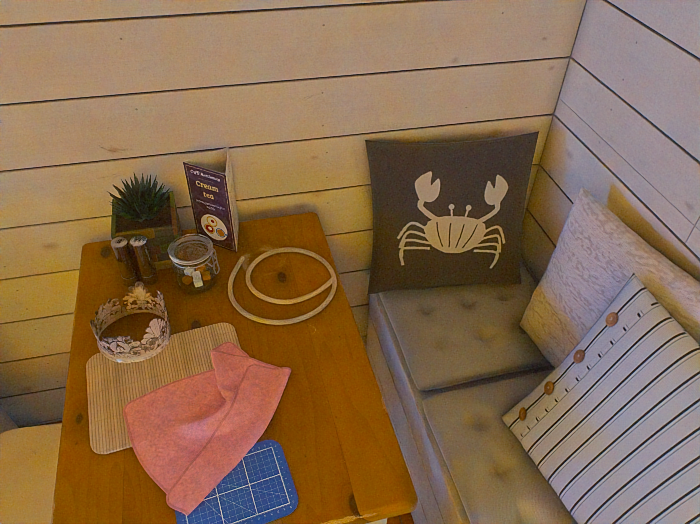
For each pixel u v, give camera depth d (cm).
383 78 131.7
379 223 146.2
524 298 156.4
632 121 121.7
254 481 91.6
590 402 106.1
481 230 145.2
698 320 102.6
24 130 120.6
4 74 112.4
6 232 135.4
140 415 99.4
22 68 112.5
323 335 114.2
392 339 152.8
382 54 127.8
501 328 148.2
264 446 96.1
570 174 146.2
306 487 91.4
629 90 121.3
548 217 159.2
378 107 136.4
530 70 139.3
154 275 122.5
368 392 104.7
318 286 124.1
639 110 119.3
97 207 136.7
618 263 115.2
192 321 116.1
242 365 106.7
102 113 122.0
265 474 92.5
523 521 113.7
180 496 89.1
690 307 103.6
